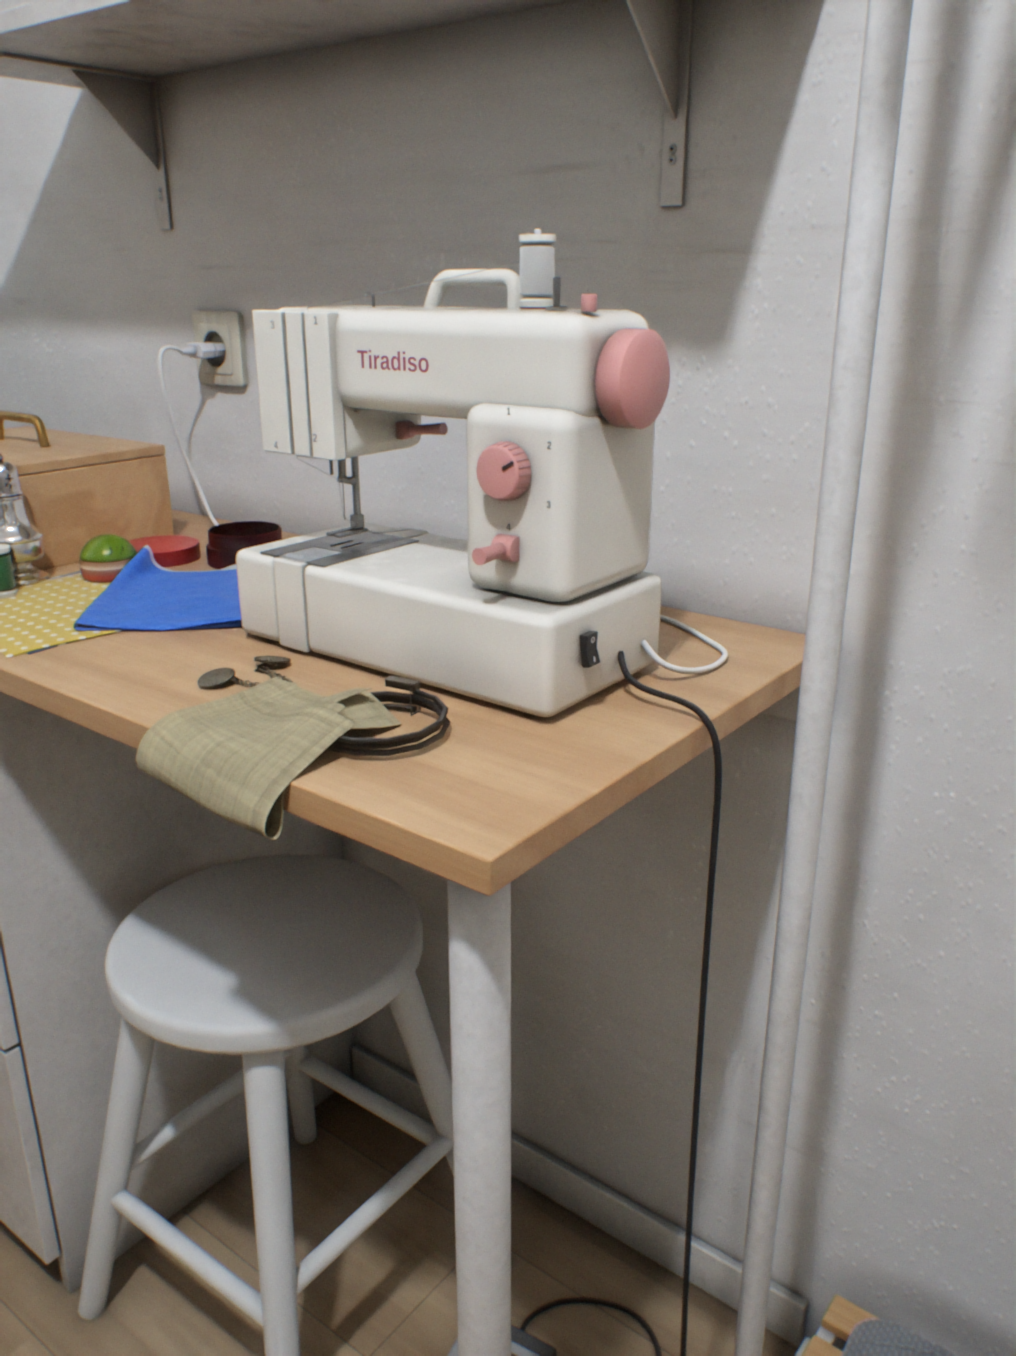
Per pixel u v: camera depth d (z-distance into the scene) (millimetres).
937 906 885
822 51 760
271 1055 913
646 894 1073
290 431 808
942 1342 1002
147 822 1110
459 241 994
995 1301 955
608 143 878
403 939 1002
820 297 808
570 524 678
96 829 1063
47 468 1069
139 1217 1058
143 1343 1108
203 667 813
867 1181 1004
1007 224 719
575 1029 1189
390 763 651
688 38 811
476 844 557
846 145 767
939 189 738
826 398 826
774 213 811
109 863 1084
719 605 932
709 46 807
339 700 685
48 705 783
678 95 827
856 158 571
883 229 578
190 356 1215
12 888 1004
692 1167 828
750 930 1007
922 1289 1000
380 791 615
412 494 1118
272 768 636
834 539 635
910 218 755
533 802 602
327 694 760
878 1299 1034
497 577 717
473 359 692
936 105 726
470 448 702
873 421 809
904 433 797
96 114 1259
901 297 773
